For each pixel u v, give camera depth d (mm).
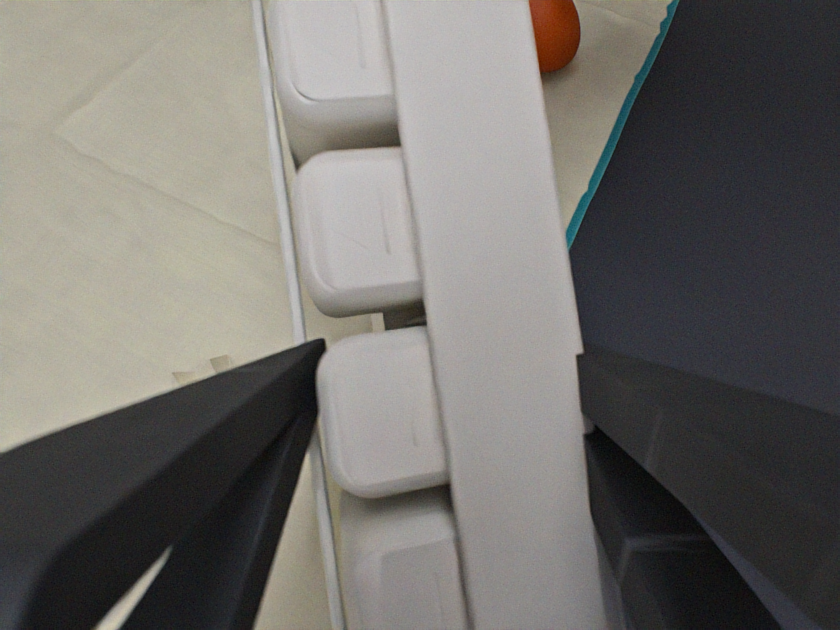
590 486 88
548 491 88
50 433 60
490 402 87
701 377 74
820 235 275
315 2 91
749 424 58
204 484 61
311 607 180
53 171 252
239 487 84
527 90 92
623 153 291
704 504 56
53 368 211
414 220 88
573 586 88
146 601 72
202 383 79
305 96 90
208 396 73
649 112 308
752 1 370
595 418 84
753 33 352
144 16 312
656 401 66
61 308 224
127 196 252
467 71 90
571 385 90
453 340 87
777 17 363
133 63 284
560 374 90
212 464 63
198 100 284
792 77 334
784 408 62
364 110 93
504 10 92
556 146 289
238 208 254
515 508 87
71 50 295
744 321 247
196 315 227
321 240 88
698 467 57
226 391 75
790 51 346
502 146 91
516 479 87
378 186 91
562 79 314
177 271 236
